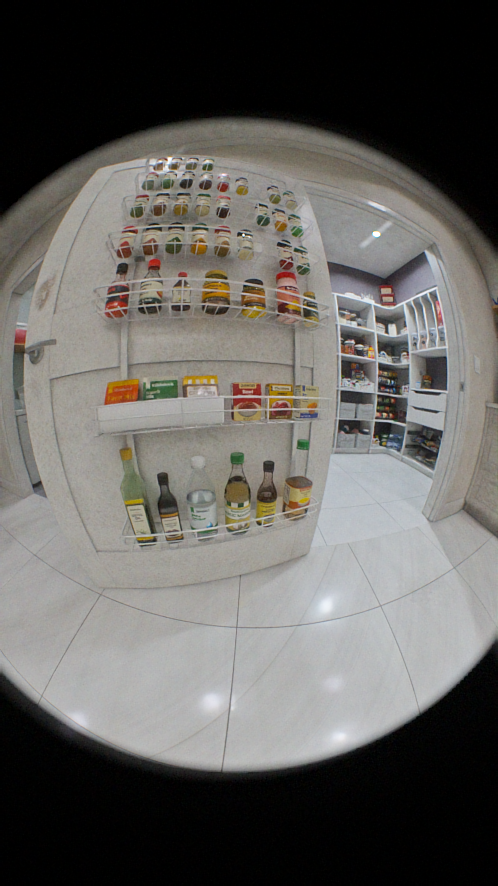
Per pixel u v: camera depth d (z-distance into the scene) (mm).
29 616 231
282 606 555
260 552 708
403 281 1371
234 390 436
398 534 802
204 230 282
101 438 443
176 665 309
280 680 259
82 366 370
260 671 301
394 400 2069
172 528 468
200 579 665
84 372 383
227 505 509
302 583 654
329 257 1710
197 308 418
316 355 549
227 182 208
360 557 728
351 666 241
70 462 426
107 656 265
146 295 305
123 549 543
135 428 381
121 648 318
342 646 331
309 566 742
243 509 502
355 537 876
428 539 668
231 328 458
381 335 1849
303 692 199
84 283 298
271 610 543
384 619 369
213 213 303
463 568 346
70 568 592
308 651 349
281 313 387
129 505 414
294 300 390
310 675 256
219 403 420
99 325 354
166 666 298
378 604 446
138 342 402
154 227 252
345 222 906
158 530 562
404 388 1816
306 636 410
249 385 442
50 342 275
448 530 650
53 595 404
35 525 784
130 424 375
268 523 553
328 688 189
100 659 241
